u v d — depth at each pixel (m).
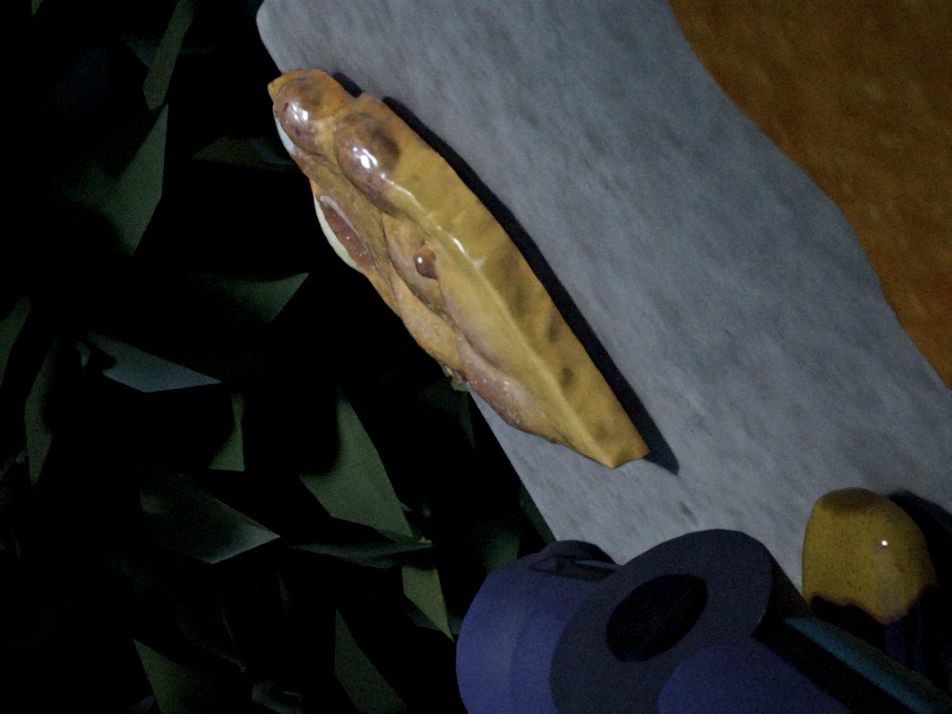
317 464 0.442
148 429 0.479
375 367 0.577
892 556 0.098
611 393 0.152
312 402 0.464
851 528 0.101
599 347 0.156
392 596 0.504
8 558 0.535
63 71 0.425
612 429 0.152
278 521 0.501
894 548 0.098
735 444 0.135
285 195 0.565
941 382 0.093
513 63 0.130
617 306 0.143
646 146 0.114
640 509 0.180
